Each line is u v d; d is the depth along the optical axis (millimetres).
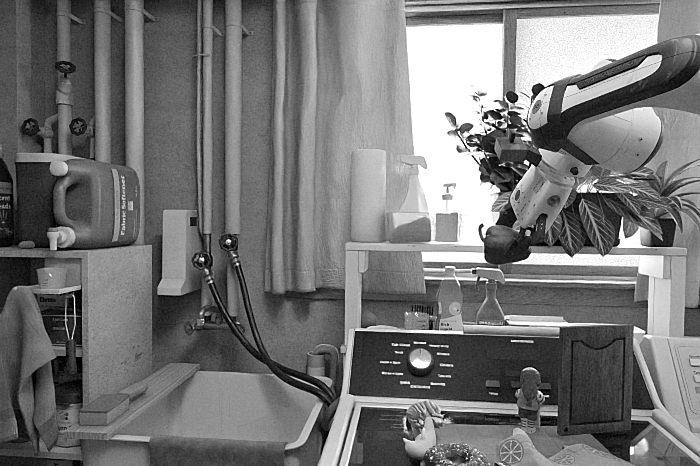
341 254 1649
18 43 1690
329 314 1728
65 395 1344
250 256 1753
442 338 1204
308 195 1601
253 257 1752
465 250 1392
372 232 1474
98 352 1341
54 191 1281
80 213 1360
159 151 1778
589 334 928
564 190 817
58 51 1724
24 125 1688
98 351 1341
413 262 1631
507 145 808
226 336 1771
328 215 1671
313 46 1570
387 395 1105
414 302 1695
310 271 1622
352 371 1155
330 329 1729
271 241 1632
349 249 1428
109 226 1403
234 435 1590
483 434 927
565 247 1310
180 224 1635
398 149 1623
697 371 1095
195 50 1752
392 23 1626
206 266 1592
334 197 1660
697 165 1464
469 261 1755
